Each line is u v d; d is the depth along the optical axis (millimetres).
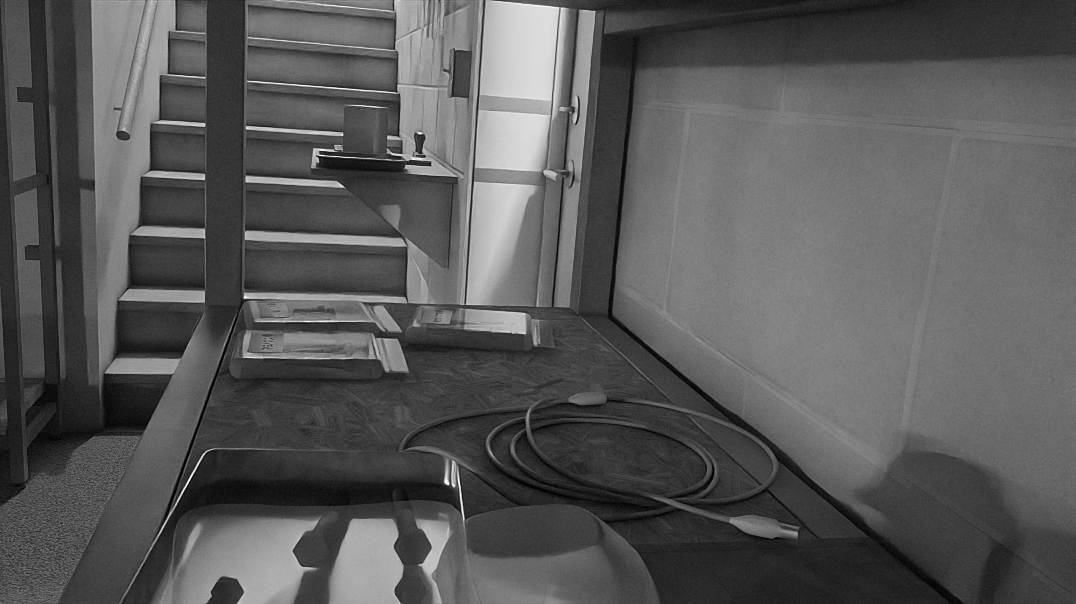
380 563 491
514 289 2216
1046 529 450
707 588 495
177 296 3339
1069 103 442
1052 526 446
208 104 966
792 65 706
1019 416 469
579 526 331
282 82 4296
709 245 845
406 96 3915
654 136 992
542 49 2105
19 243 2867
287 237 3609
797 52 699
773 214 729
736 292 788
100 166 2937
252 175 3905
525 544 326
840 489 625
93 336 2974
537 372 860
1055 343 448
